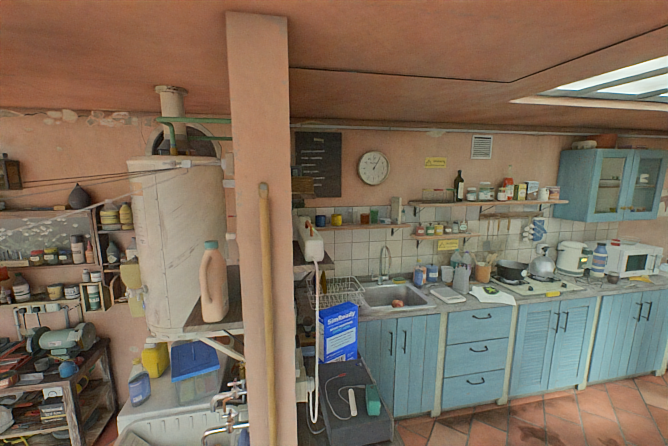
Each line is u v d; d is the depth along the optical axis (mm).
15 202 1914
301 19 760
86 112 1907
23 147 1871
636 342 2490
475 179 2570
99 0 675
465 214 2601
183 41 890
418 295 2250
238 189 797
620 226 3003
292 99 1621
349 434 1037
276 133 792
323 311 1434
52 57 1017
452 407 2268
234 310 937
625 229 3024
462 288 2258
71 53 982
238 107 762
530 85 1353
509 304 2129
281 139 797
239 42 736
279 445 963
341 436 1031
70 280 2060
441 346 2109
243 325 867
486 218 2629
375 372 2009
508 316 2160
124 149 1987
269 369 865
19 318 2036
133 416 1386
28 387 1685
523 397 2405
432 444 1992
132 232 2087
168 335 1425
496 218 2651
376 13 731
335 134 2244
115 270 1995
